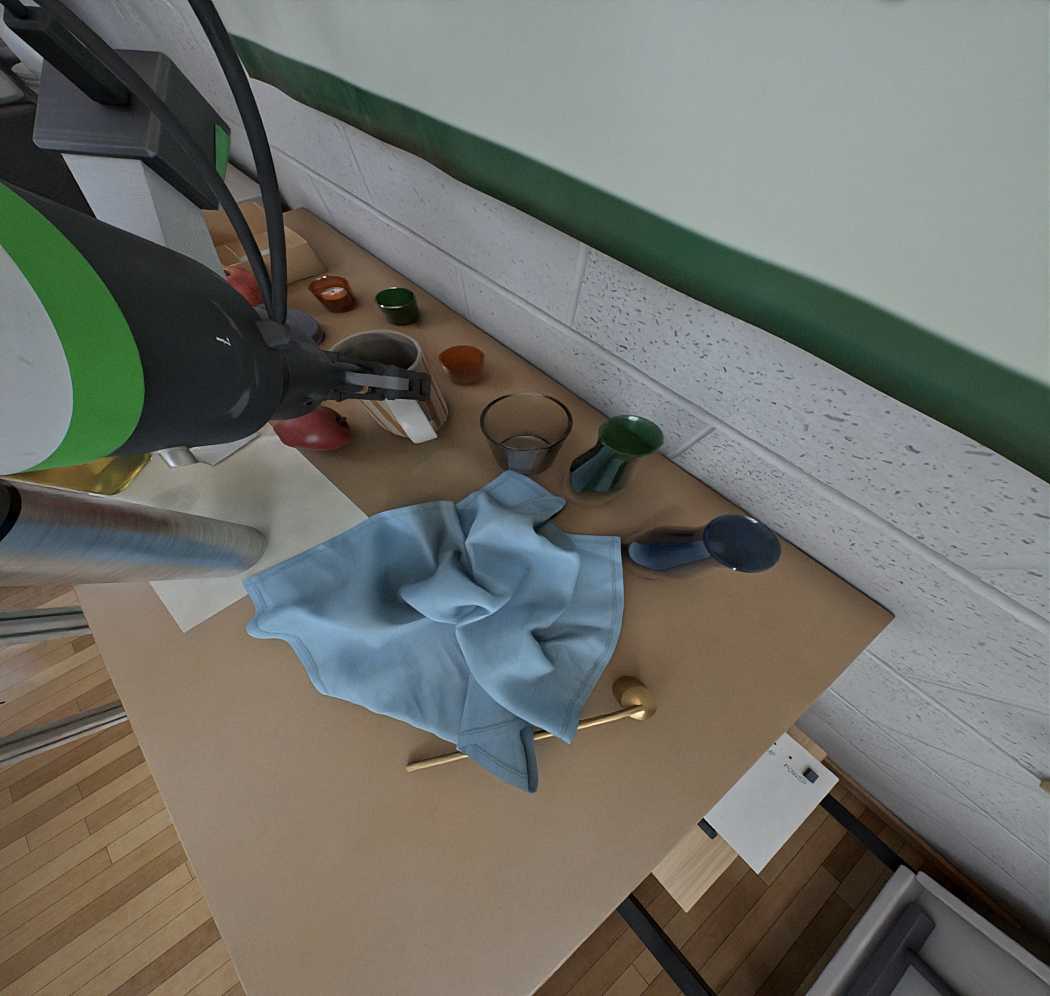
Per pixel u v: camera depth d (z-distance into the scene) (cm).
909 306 12.6
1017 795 37.0
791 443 24.4
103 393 8.1
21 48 52.2
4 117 45.5
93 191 10.9
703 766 24.7
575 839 22.9
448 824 23.2
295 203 63.3
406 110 22.9
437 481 35.3
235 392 11.6
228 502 34.2
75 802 88.4
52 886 81.4
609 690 26.8
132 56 9.9
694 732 25.6
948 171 9.9
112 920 78.9
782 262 14.3
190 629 28.8
